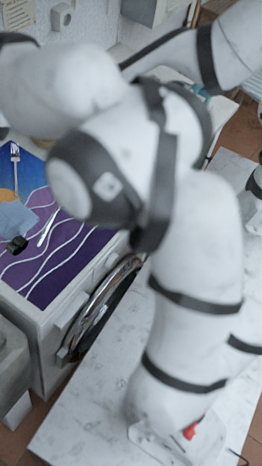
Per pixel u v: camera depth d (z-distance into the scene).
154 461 0.814
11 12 1.130
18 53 0.518
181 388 0.512
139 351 0.937
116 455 0.811
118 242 1.166
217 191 0.411
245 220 1.180
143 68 0.740
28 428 1.601
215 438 0.795
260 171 1.080
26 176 1.222
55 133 0.502
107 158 0.386
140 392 0.531
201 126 0.460
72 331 1.249
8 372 0.932
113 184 0.388
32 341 1.113
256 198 1.126
